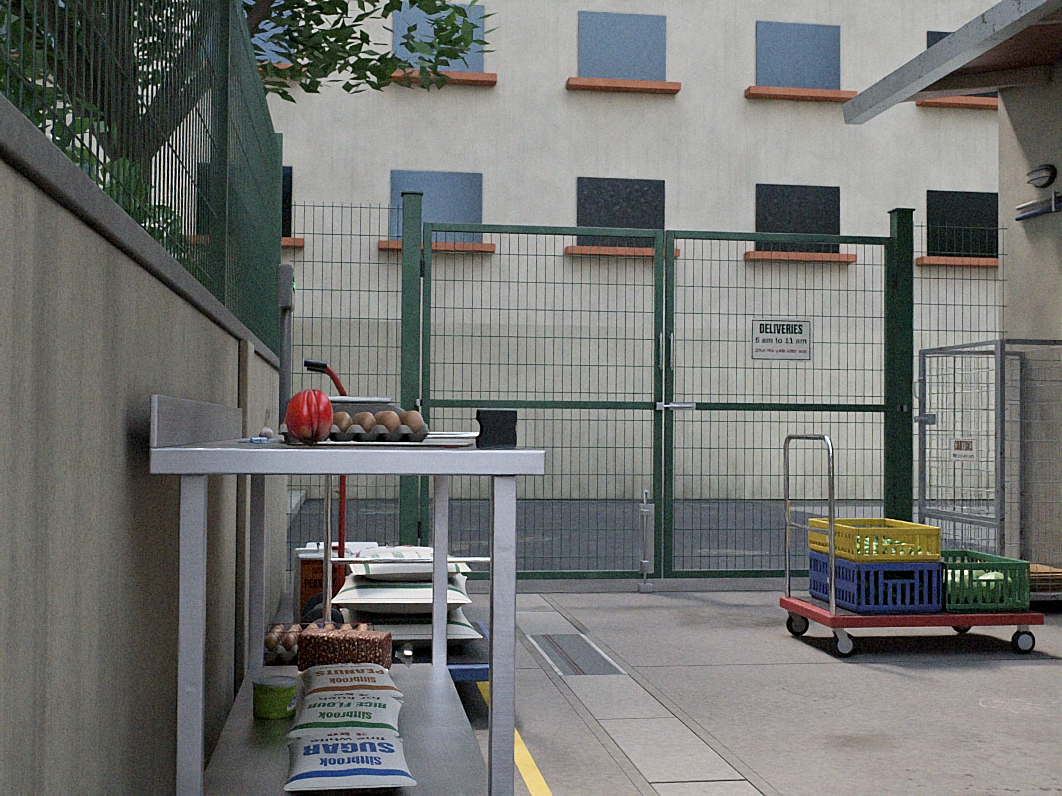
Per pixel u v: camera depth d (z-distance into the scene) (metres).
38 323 1.355
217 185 3.820
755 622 5.878
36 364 1.349
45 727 1.407
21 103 1.555
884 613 5.029
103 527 1.728
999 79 6.857
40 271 1.361
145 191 2.506
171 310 2.357
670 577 6.985
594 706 4.079
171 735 2.422
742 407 7.063
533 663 4.808
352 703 2.590
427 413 6.817
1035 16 5.396
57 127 3.275
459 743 2.541
